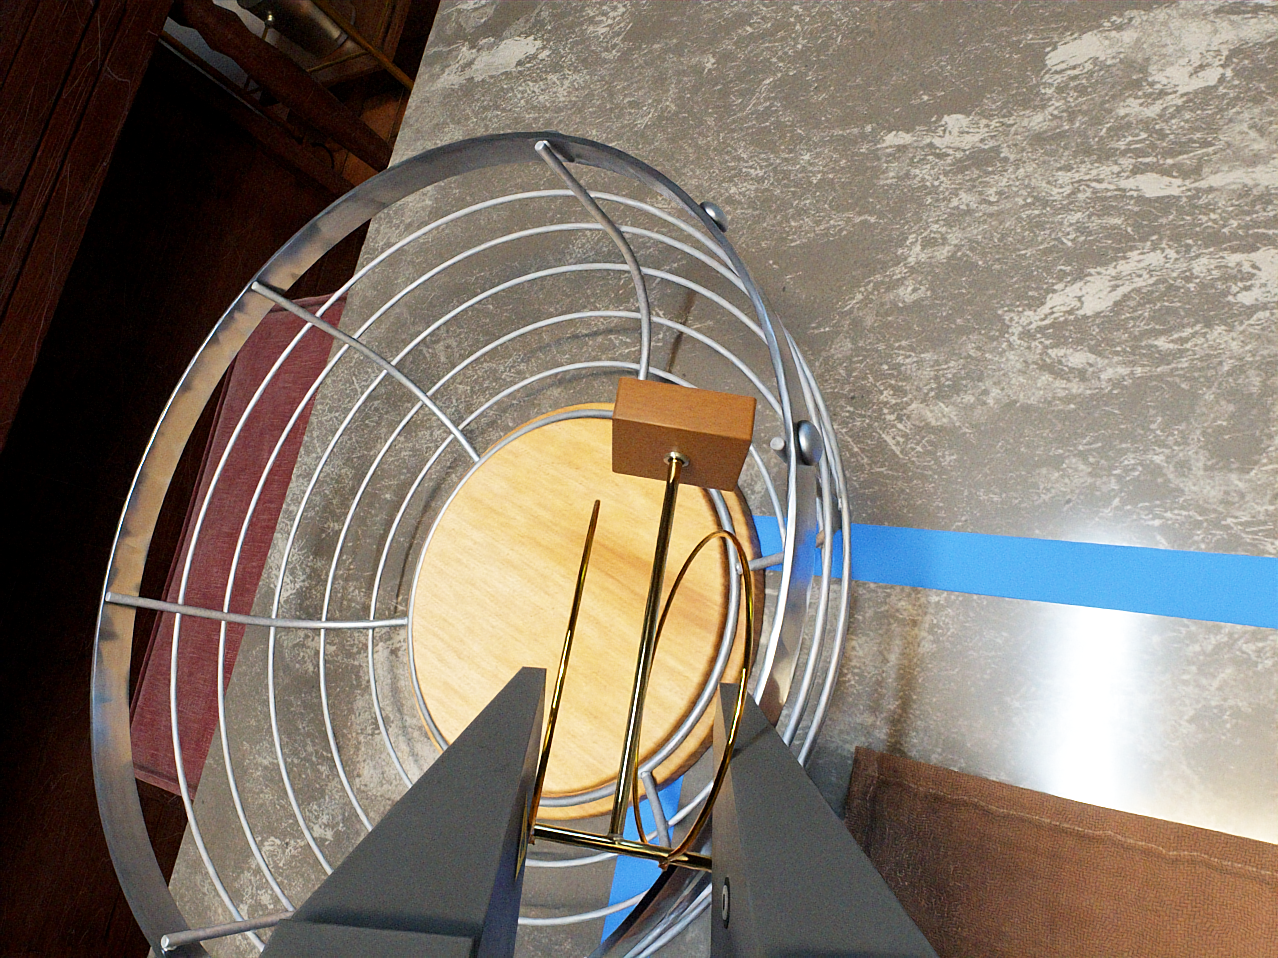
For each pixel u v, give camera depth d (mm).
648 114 458
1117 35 337
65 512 1302
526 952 349
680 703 328
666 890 199
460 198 519
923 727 298
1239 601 262
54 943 1295
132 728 922
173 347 1427
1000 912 269
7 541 1230
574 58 504
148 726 912
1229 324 287
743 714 167
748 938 118
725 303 332
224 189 1492
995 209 342
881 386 344
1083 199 325
